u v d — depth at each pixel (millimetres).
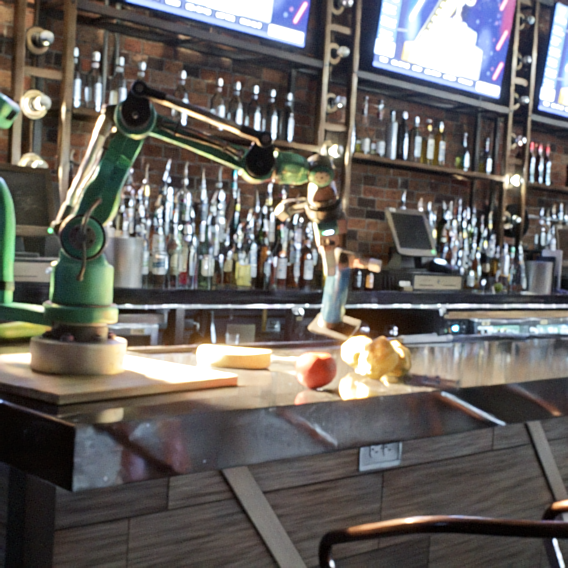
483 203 7229
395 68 5939
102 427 1144
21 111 4224
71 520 1407
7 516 1374
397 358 1657
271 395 1428
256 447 1320
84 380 1368
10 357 1565
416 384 1642
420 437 1572
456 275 5908
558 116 7285
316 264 5674
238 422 1293
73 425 1121
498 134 7180
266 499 1677
